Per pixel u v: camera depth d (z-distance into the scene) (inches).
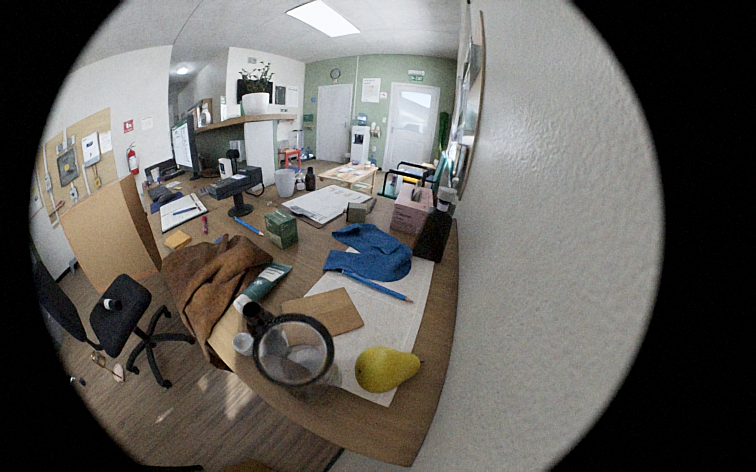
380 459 3.49
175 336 23.30
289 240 17.33
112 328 8.65
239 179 20.07
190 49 52.30
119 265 28.03
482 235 12.07
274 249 16.96
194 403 15.09
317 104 161.51
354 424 5.42
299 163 147.50
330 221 22.00
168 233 16.92
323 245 18.12
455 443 2.50
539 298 3.53
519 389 2.14
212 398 17.96
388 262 15.68
